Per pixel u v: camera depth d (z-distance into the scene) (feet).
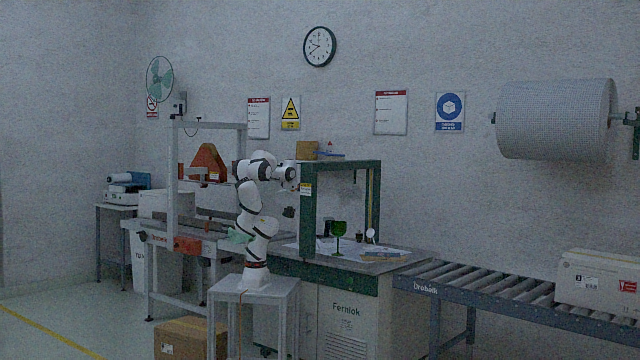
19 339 12.982
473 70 11.439
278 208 15.060
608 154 9.179
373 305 10.006
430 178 12.180
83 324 14.130
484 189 11.424
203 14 16.575
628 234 9.791
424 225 12.330
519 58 10.838
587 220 10.210
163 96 17.990
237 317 14.995
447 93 11.816
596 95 8.592
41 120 16.588
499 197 11.234
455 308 11.961
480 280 9.596
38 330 13.607
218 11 16.158
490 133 11.284
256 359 11.097
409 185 12.515
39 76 16.449
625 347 9.903
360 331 10.214
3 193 15.886
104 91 18.100
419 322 11.167
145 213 15.180
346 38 13.383
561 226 10.506
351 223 13.570
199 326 11.762
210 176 13.921
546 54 10.515
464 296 9.075
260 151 10.058
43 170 16.738
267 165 9.756
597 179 10.068
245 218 10.043
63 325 14.013
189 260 17.577
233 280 10.611
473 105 11.479
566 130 8.821
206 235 12.896
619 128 9.797
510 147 9.587
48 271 17.060
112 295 16.692
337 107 13.656
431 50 12.006
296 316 10.867
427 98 12.126
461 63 11.594
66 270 17.507
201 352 11.048
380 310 9.990
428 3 11.991
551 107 8.949
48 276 17.069
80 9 17.272
